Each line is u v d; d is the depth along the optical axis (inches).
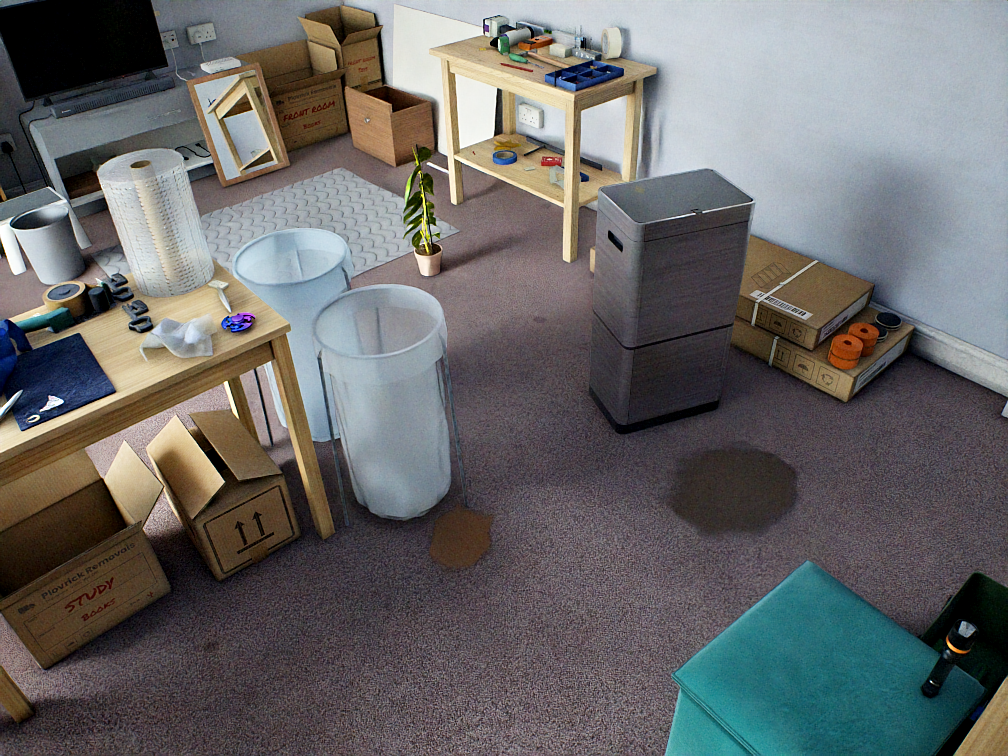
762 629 57.45
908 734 50.64
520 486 91.80
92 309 72.23
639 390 94.43
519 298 123.91
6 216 132.92
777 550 83.09
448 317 120.30
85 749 67.84
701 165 124.73
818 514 86.82
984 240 95.90
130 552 75.36
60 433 59.64
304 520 88.64
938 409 99.96
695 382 96.97
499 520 87.77
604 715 69.25
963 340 103.60
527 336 115.66
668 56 120.41
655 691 70.90
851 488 89.71
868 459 93.31
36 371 64.70
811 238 115.05
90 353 66.50
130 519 78.58
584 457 95.27
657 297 86.62
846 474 91.49
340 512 89.44
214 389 108.10
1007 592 68.95
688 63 118.18
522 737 67.91
